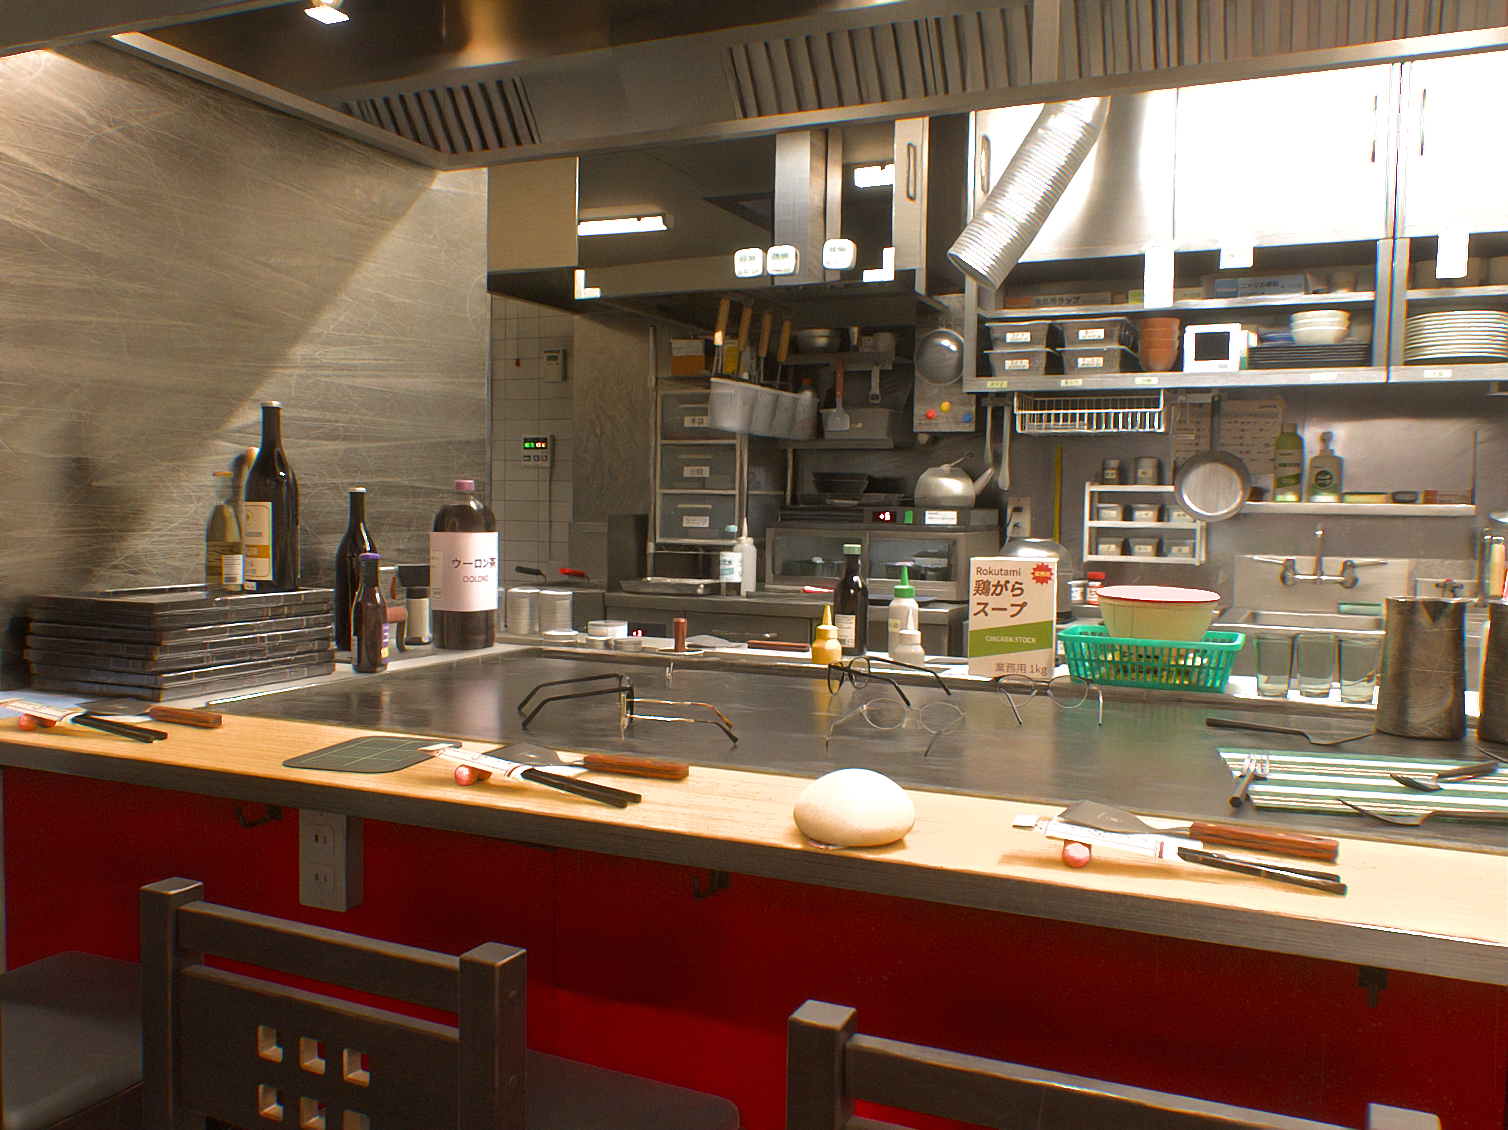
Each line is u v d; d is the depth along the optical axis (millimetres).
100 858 1706
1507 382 3474
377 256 2430
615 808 1158
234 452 2135
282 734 1491
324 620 1968
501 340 4820
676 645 2335
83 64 1854
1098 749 1494
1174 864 1003
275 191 2194
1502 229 3147
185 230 2028
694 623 3834
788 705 1783
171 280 2007
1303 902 911
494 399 4846
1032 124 3611
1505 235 3191
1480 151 3163
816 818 1028
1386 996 1068
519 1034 933
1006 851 1034
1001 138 3649
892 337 4042
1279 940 894
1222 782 1325
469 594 2292
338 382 2348
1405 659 1603
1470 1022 1043
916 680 2059
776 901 1296
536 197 3730
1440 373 3215
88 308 1876
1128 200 3514
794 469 4352
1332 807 1202
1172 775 1355
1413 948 859
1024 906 968
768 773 1315
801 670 2141
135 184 1942
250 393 2161
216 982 1049
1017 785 1296
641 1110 1248
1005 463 3736
